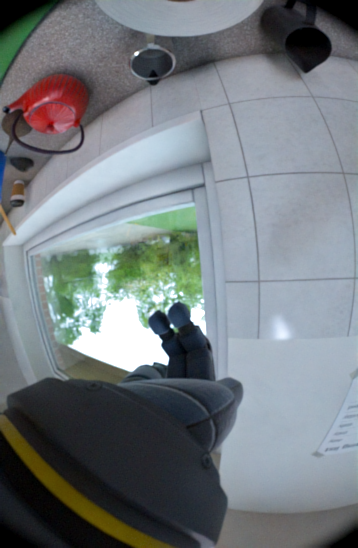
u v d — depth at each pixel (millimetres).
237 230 238
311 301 206
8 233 729
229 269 253
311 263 200
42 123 194
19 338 946
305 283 208
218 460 494
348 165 145
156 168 403
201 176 401
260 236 226
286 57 116
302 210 194
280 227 212
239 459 306
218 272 424
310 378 221
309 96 135
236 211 234
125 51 137
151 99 251
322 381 211
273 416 257
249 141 203
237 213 234
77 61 127
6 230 754
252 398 272
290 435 242
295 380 234
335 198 168
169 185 440
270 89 160
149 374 95
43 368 1049
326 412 206
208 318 472
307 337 214
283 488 253
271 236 219
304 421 228
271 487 272
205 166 391
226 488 351
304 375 226
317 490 194
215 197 396
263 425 268
